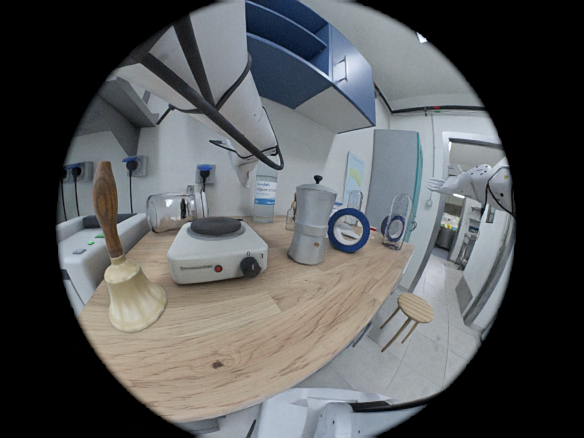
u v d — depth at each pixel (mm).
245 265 159
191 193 312
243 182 441
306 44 267
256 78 336
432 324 654
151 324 71
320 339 102
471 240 1306
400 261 284
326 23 196
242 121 122
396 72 629
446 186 248
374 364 505
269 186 479
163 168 370
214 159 476
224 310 124
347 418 78
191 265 134
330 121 625
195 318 102
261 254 184
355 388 373
